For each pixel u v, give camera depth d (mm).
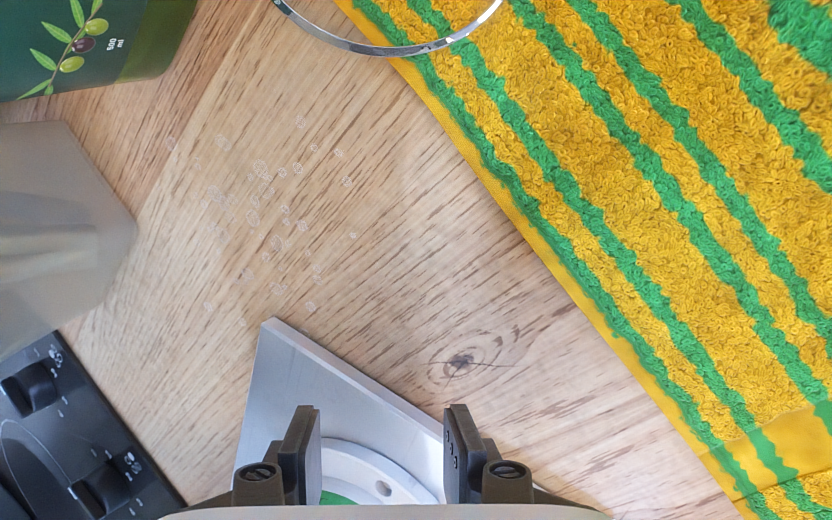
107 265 336
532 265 196
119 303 344
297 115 223
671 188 160
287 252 254
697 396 178
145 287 323
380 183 215
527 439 225
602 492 216
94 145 300
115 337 362
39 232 292
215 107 244
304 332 269
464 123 185
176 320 319
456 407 179
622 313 182
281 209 247
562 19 157
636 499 209
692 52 142
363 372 258
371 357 252
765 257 152
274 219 251
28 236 287
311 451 163
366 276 236
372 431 254
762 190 146
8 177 367
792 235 146
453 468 161
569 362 203
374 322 243
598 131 165
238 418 324
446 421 178
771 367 162
